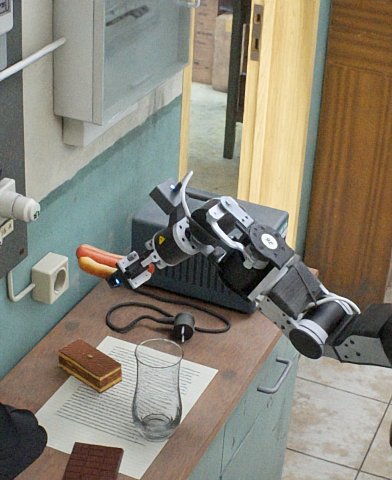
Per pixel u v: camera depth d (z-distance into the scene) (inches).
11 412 59.05
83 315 69.61
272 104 119.10
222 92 203.12
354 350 52.25
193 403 61.64
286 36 114.44
